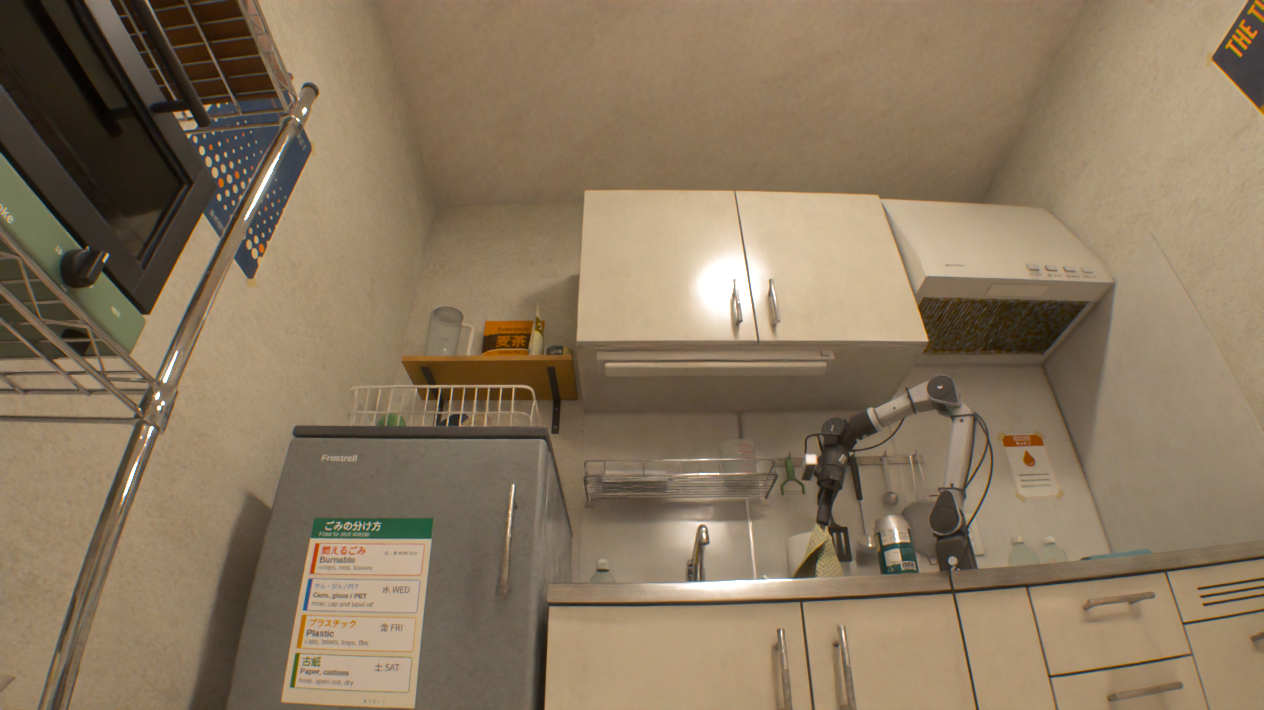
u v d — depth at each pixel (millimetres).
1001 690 873
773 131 2039
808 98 1928
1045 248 1655
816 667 902
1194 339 1297
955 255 1605
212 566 971
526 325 1936
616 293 1608
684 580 1549
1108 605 938
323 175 1385
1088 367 1692
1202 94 1218
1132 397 1511
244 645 883
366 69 1593
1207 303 1260
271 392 1183
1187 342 1319
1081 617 929
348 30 1464
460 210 2283
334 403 1466
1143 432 1468
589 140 2069
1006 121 1966
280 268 1212
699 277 1640
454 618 919
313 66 1301
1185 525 1312
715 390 1721
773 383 1694
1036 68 1788
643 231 1732
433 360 1661
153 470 839
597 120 2002
